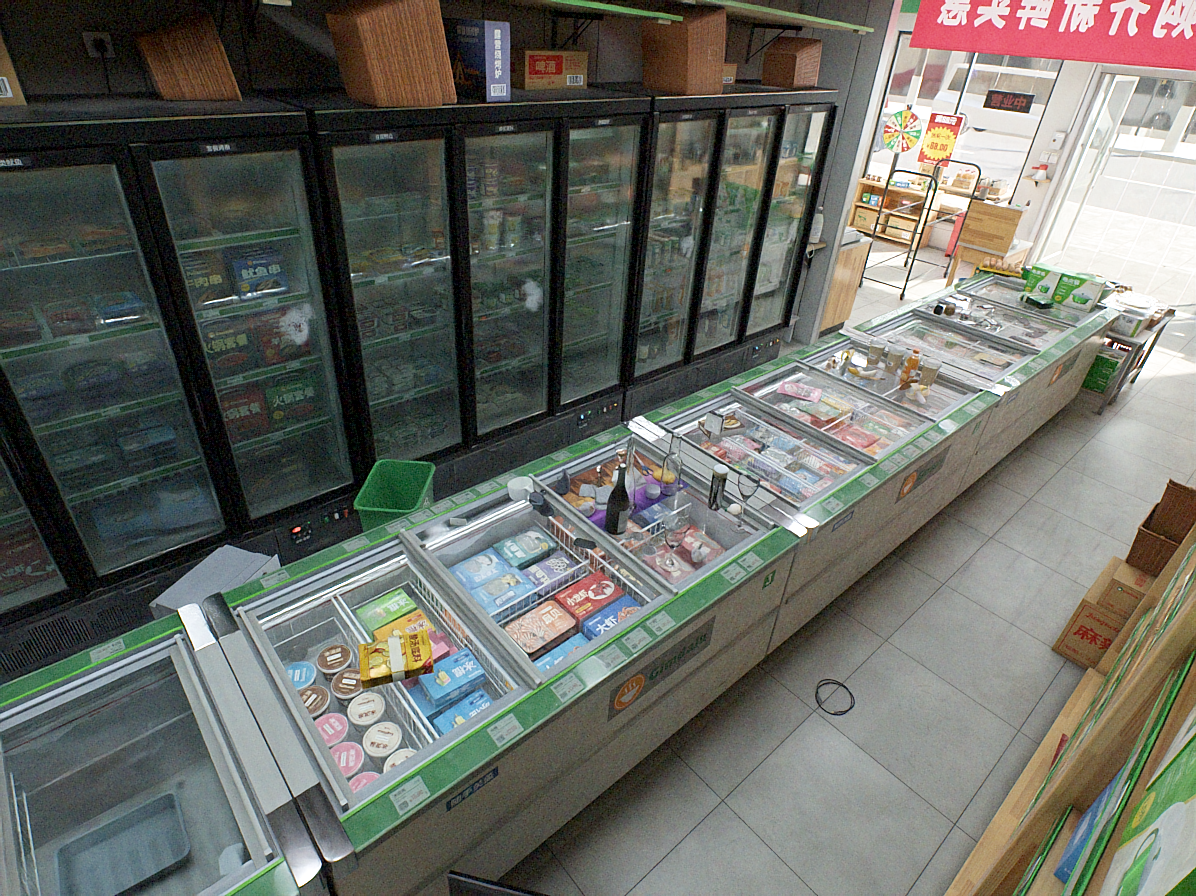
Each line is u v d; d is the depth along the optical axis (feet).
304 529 10.824
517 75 11.462
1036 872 3.447
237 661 6.197
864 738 8.904
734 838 7.729
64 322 7.976
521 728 5.811
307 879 4.692
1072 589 11.525
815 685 9.581
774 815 7.977
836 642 10.269
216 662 6.173
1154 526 9.295
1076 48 13.550
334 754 6.101
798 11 16.724
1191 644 3.079
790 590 9.016
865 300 23.194
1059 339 13.926
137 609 9.640
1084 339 14.143
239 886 4.636
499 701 6.099
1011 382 12.109
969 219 20.088
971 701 9.483
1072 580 11.717
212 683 5.986
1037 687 9.744
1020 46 14.242
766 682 9.582
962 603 11.108
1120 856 2.193
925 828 7.935
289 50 9.951
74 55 8.439
